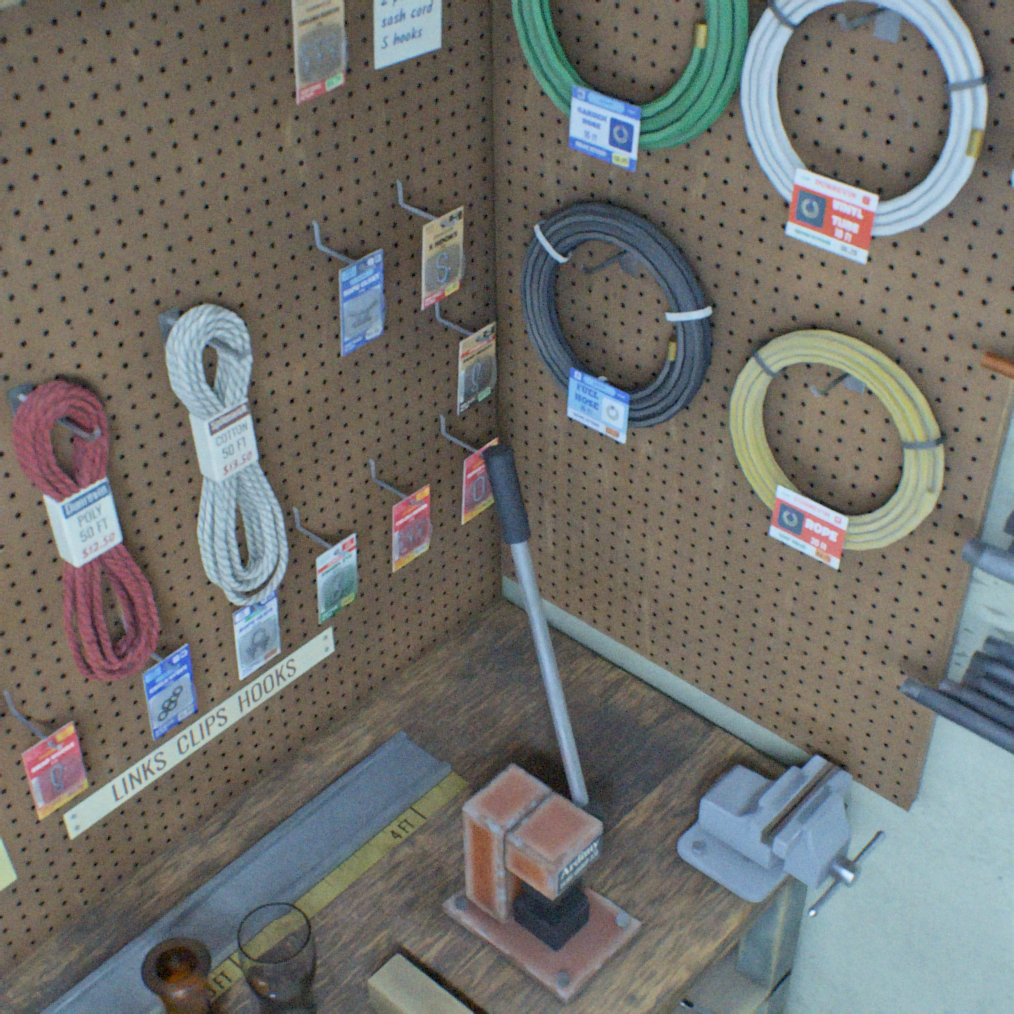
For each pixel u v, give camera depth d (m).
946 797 1.882
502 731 2.088
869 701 1.855
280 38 1.506
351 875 1.903
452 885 1.891
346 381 1.808
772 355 1.629
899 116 1.430
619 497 1.986
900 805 1.910
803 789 1.841
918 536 1.671
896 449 1.631
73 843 1.795
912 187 1.458
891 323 1.554
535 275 1.824
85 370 1.501
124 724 1.773
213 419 1.554
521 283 1.854
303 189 1.619
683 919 1.848
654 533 1.974
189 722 1.862
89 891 1.857
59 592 1.604
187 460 1.663
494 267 1.930
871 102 1.443
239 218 1.568
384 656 2.125
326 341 1.750
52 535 1.562
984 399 1.522
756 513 1.826
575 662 2.188
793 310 1.633
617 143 1.608
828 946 2.206
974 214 1.427
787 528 1.720
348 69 1.593
